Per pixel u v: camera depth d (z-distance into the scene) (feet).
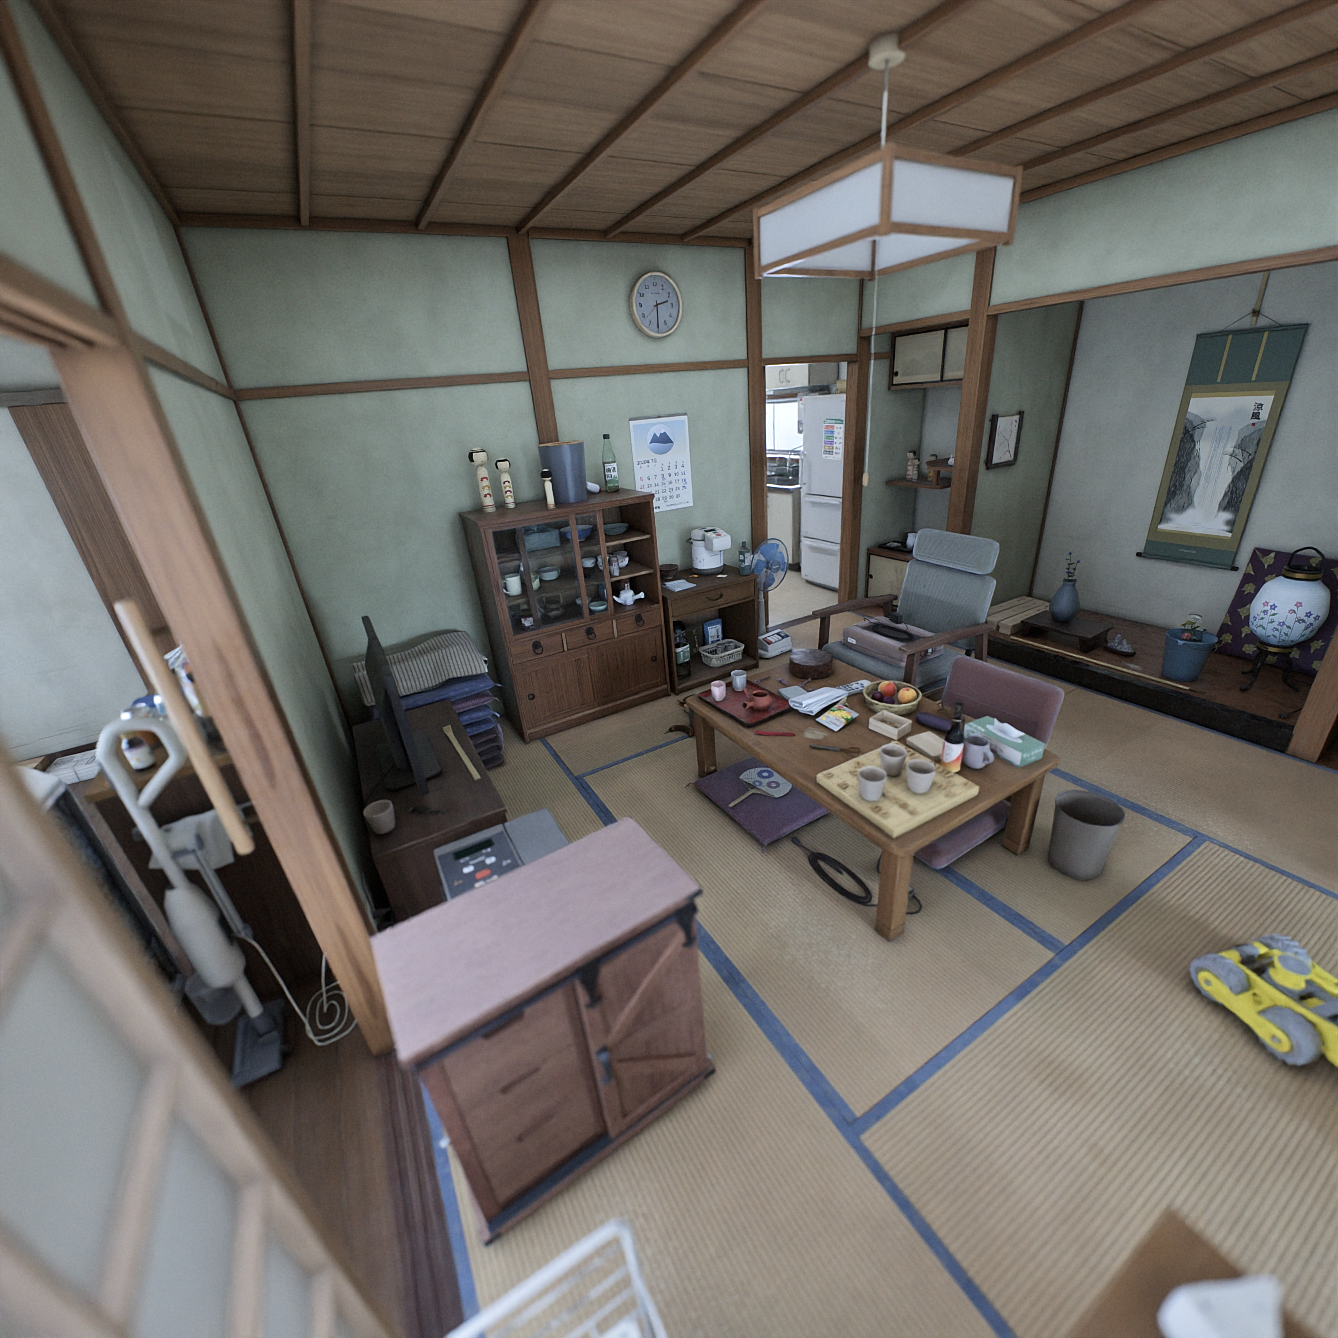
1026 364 12.228
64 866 1.495
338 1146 5.119
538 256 9.930
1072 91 6.426
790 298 12.556
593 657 11.323
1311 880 6.841
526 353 10.290
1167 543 12.250
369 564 10.193
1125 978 5.951
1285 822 7.728
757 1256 4.242
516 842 6.331
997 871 7.396
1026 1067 5.265
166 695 4.105
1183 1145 4.620
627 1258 4.290
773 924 6.943
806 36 5.068
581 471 10.409
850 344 13.724
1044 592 14.883
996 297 10.925
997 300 10.925
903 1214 4.391
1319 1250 3.983
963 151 7.786
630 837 4.863
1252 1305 1.927
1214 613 11.965
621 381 11.338
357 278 8.820
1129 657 11.655
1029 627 12.813
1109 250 9.261
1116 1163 4.557
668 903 4.188
